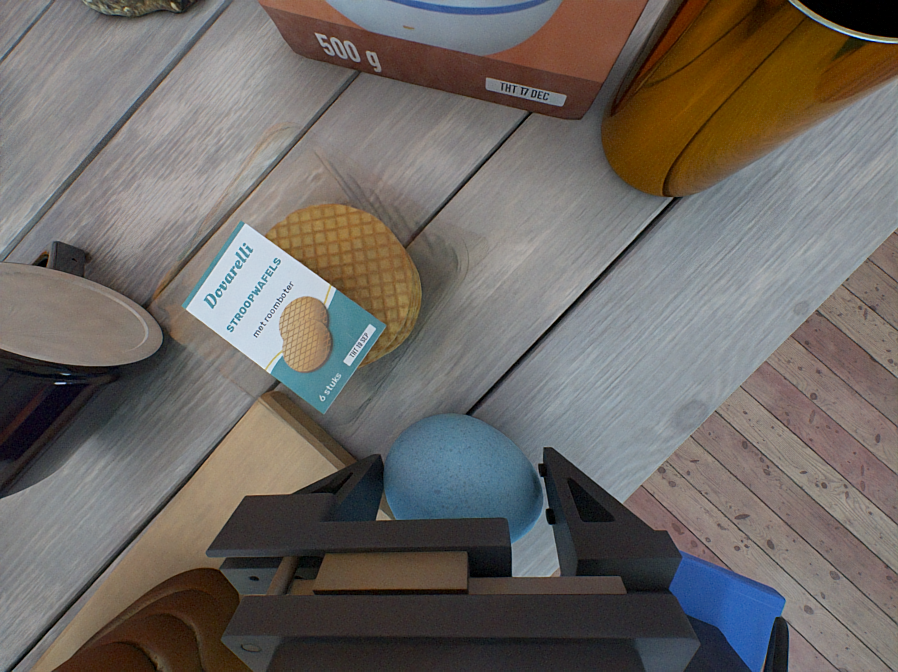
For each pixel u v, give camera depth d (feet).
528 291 0.561
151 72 0.622
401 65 0.546
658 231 0.547
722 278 0.537
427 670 0.196
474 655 0.201
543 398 0.553
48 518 0.616
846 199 0.526
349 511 0.341
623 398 0.543
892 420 3.060
